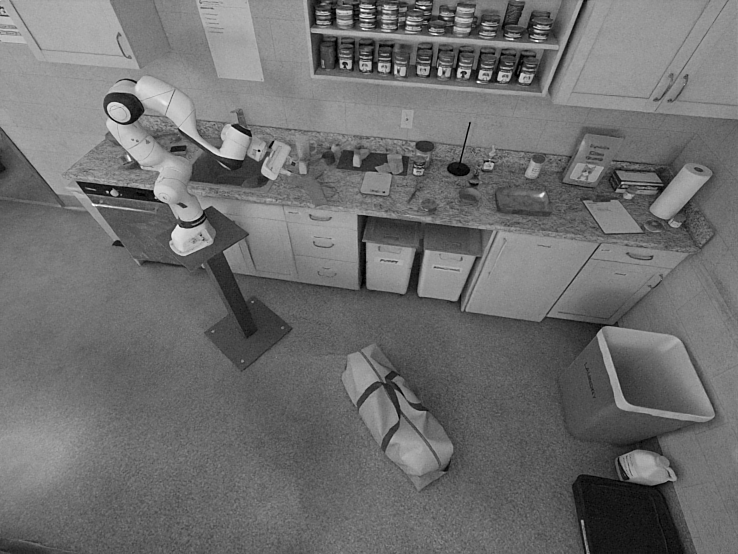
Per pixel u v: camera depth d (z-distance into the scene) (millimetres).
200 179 2336
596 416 1827
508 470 1966
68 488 1884
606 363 1776
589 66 1538
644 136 2020
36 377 2275
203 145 1371
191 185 2098
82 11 1705
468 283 2508
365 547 1740
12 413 2129
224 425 2100
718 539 1531
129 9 1754
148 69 2195
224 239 1754
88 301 2661
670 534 1721
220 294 2122
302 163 2132
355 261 2377
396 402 1827
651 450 1966
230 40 1986
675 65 1479
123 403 2176
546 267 2112
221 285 1997
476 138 2191
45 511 1817
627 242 1846
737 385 1541
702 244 1803
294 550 1729
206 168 2389
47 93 2445
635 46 1458
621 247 1920
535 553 1733
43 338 2456
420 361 2381
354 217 2072
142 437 2052
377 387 1923
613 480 1852
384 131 2255
